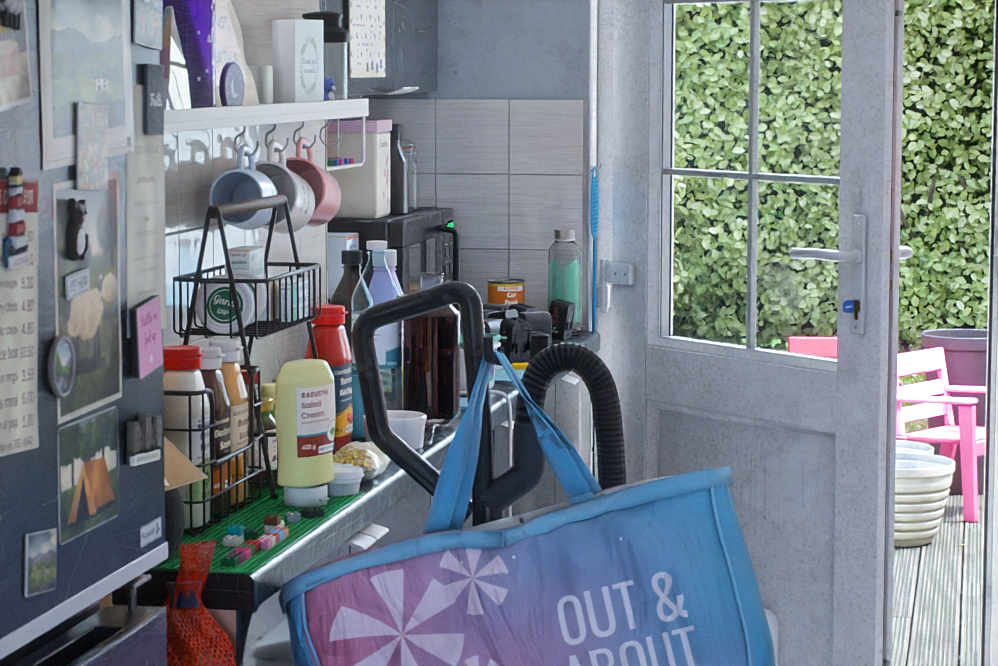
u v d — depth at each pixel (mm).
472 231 5204
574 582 2692
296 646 2766
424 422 3593
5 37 1856
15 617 1902
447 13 5174
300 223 3660
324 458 3123
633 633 2675
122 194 2118
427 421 3806
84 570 2048
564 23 5130
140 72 2157
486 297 5213
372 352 2902
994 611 5180
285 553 2844
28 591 1918
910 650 6286
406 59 4886
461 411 3984
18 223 1870
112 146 2088
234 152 3643
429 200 5214
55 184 1963
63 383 1978
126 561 2149
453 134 5190
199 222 3486
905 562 7409
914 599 7124
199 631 2630
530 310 4925
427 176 5210
